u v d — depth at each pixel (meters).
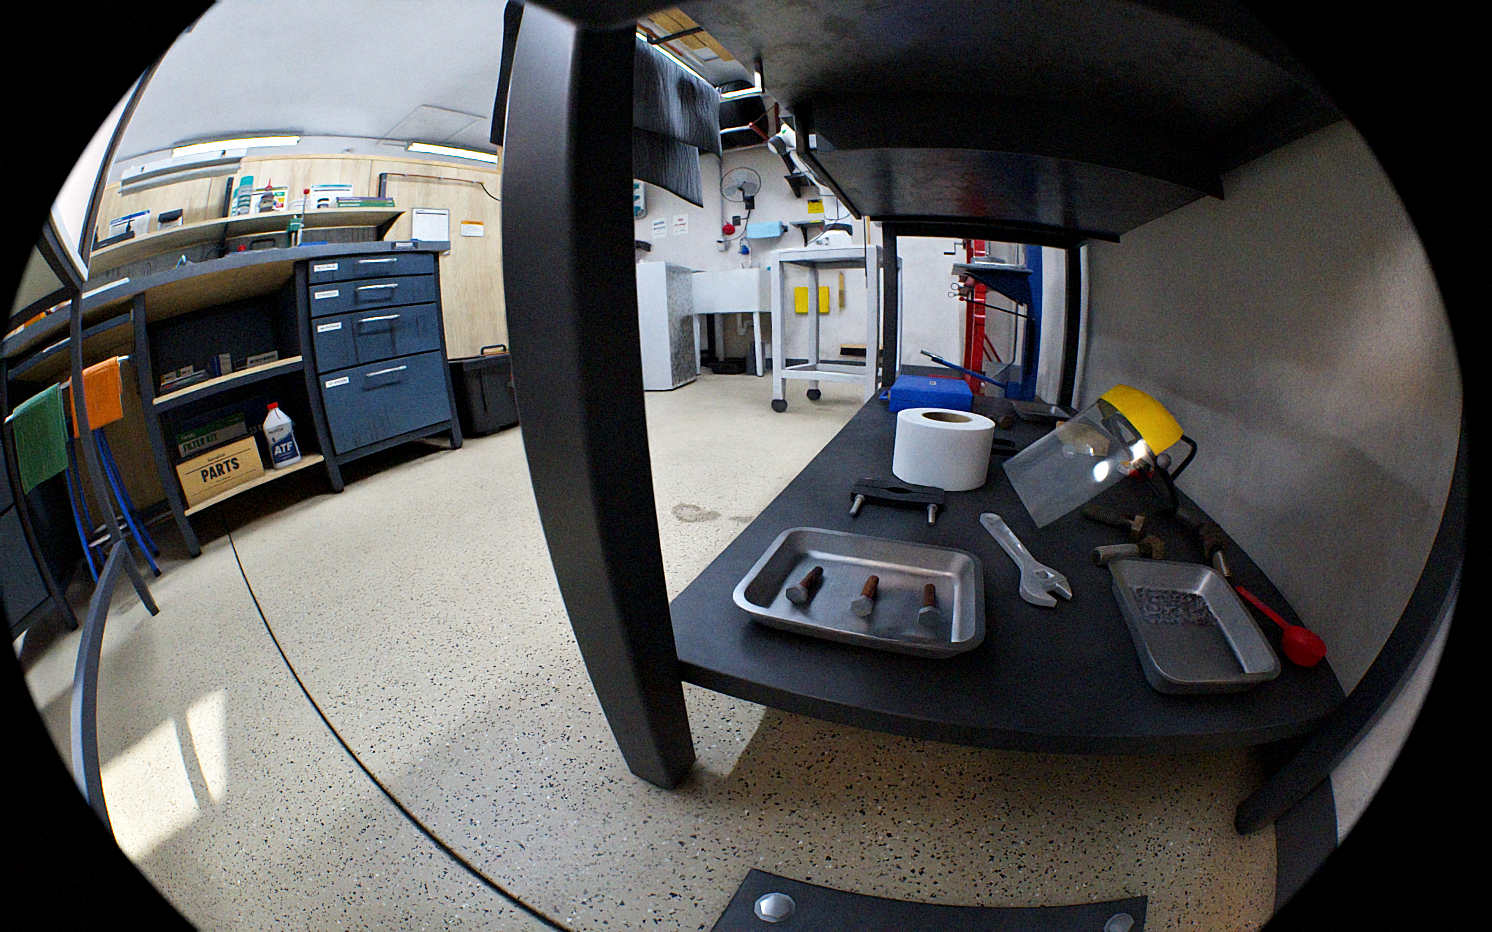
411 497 1.089
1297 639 0.163
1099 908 0.114
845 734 0.406
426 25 0.931
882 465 0.732
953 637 0.316
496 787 0.323
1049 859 0.199
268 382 1.124
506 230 0.172
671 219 3.471
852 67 0.372
